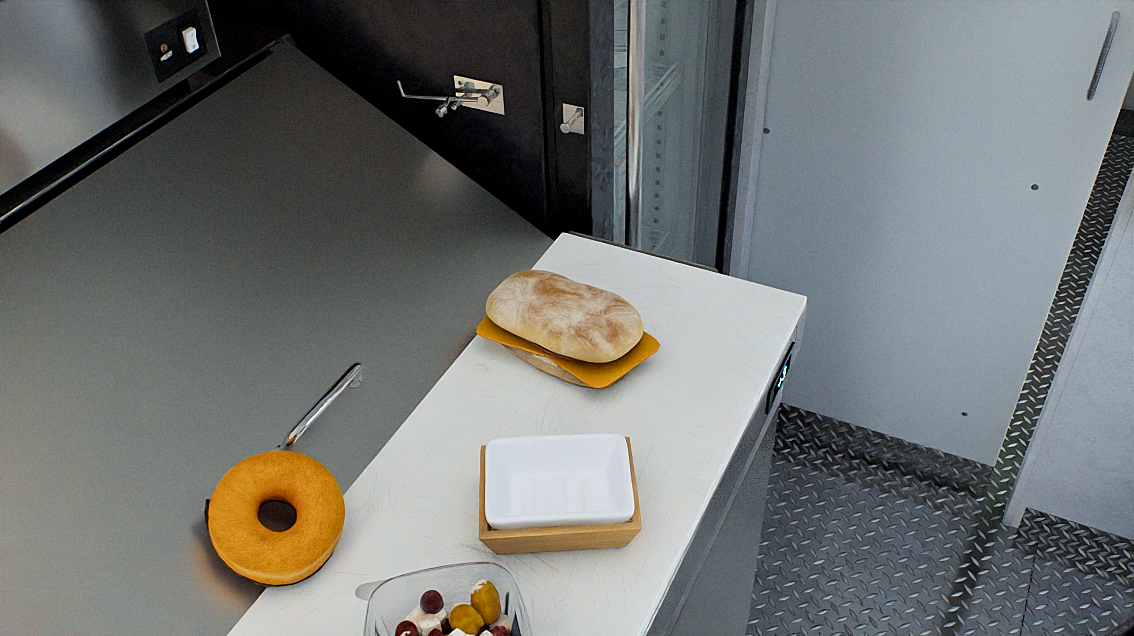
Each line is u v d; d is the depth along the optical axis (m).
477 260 1.091
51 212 0.916
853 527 2.087
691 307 1.055
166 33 1.011
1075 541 2.027
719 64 1.564
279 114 1.088
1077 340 1.764
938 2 1.594
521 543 0.806
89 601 0.757
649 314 1.048
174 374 0.881
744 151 1.830
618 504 0.815
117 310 0.891
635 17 1.017
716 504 0.906
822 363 2.121
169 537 0.806
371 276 1.023
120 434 0.834
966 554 2.031
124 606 0.765
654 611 0.800
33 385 0.826
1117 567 1.999
